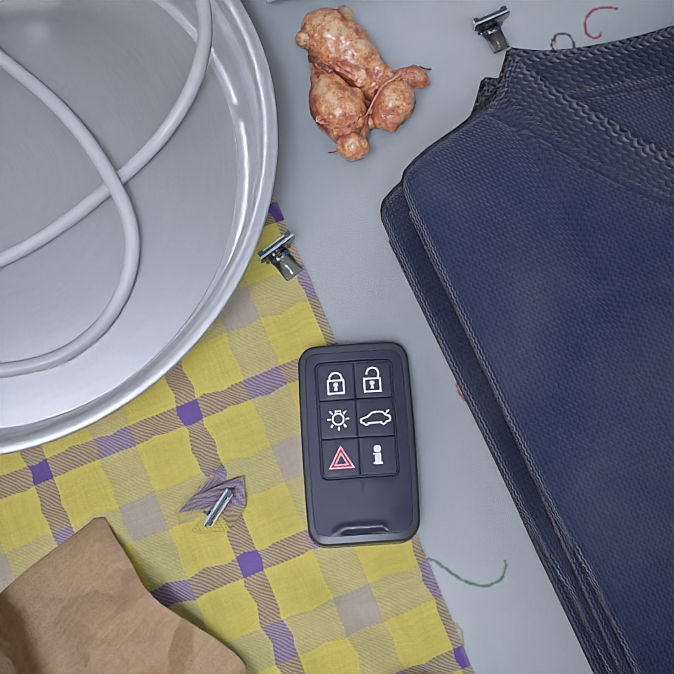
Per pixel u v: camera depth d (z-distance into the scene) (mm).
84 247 540
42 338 532
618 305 483
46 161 548
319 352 518
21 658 491
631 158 498
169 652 492
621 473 465
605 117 503
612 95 509
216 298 493
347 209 547
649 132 504
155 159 548
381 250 543
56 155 549
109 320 528
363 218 546
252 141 548
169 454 525
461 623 510
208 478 516
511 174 494
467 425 527
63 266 538
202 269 538
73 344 525
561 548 478
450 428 527
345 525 503
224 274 497
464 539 517
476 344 476
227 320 536
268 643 508
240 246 498
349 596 512
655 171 497
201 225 542
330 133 539
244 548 516
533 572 514
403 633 509
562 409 471
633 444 469
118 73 557
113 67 557
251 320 536
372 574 514
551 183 494
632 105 507
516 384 471
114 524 517
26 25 562
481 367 489
